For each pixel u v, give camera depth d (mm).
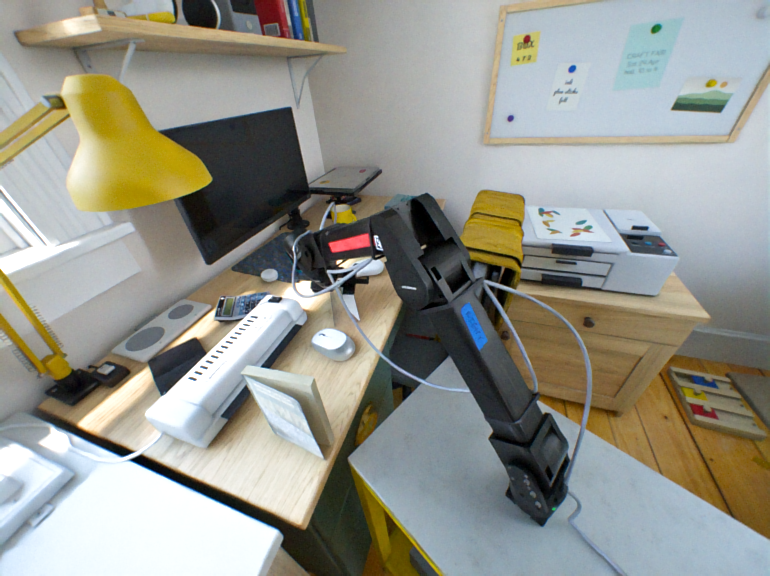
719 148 986
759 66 852
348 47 1161
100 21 444
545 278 967
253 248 1107
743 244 1117
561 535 376
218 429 495
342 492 567
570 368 1133
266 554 358
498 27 978
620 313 930
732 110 920
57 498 423
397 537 830
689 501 396
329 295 806
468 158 1253
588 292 965
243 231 806
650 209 1148
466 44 1041
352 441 582
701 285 1246
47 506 411
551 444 345
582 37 933
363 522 756
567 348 1084
